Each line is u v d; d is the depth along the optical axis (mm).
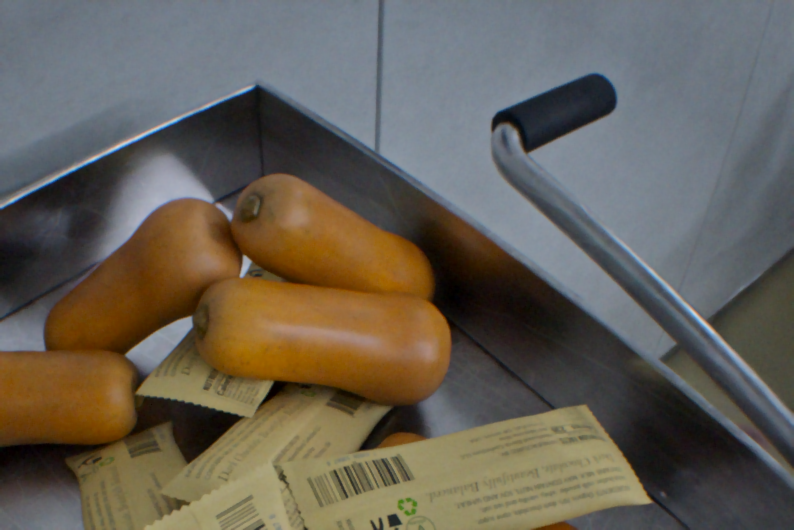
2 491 445
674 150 1195
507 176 479
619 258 449
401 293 428
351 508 348
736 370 424
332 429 412
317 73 666
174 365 423
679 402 381
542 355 448
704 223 1488
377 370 413
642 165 1159
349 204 515
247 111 526
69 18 490
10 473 451
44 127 541
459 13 712
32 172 561
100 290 428
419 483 356
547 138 498
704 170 1323
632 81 981
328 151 499
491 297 456
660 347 1803
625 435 427
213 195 560
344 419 424
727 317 1969
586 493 362
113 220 519
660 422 399
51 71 512
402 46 701
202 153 527
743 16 1041
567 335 422
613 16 856
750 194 1562
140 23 528
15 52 484
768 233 1828
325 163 509
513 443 373
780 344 1924
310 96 680
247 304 383
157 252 398
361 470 358
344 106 714
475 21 732
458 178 898
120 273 419
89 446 459
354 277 431
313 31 629
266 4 581
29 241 487
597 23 848
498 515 352
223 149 536
